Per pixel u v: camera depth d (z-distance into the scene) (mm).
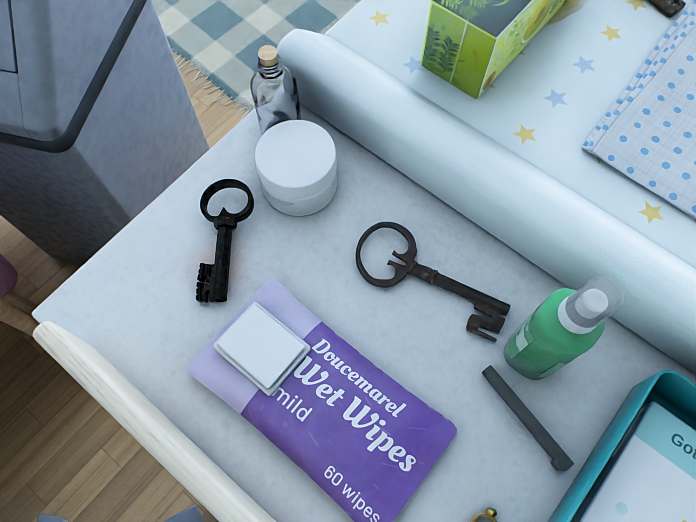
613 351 449
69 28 822
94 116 930
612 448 377
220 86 1678
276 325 427
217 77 1689
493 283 472
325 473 399
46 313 464
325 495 409
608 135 491
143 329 458
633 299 417
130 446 1284
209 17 1782
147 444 352
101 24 895
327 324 459
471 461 417
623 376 441
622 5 563
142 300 468
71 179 963
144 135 1108
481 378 441
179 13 1789
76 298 469
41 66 794
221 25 1769
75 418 1309
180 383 441
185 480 343
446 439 413
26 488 1251
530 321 383
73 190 1006
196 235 491
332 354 429
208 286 461
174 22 1776
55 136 853
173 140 1239
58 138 858
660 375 396
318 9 1793
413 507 405
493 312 454
